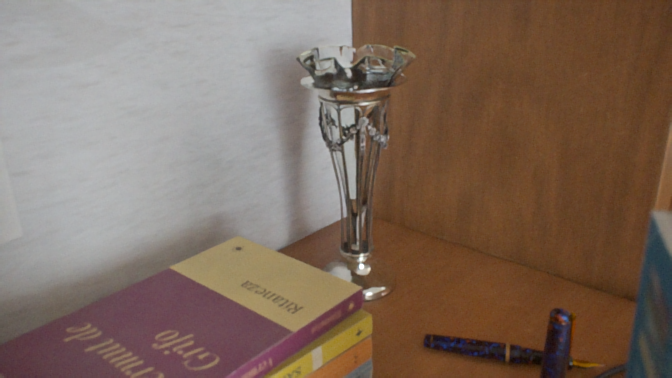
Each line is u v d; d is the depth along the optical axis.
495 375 0.453
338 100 0.491
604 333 0.498
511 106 0.560
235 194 0.588
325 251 0.640
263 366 0.372
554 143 0.543
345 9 0.645
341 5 0.639
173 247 0.548
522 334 0.498
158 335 0.390
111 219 0.496
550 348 0.415
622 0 0.477
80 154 0.465
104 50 0.461
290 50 0.599
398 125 0.651
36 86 0.432
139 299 0.430
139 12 0.475
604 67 0.498
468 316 0.523
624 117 0.499
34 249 0.456
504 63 0.552
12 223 0.432
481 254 0.624
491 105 0.572
